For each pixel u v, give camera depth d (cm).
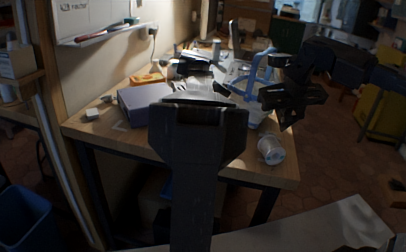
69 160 70.9
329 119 256.7
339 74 30.2
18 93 51.2
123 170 113.5
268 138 57.8
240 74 109.1
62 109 63.7
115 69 88.9
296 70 37.6
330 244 50.9
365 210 60.5
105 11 71.4
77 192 80.0
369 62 28.3
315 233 53.9
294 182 53.1
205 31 158.5
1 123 164.6
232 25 128.1
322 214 59.3
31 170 145.2
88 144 68.2
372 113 197.2
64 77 61.9
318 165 181.7
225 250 49.2
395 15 188.0
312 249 49.8
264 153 56.1
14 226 87.5
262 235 53.2
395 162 191.5
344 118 263.6
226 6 260.0
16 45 46.1
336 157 193.0
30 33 49.2
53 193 131.7
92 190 80.5
